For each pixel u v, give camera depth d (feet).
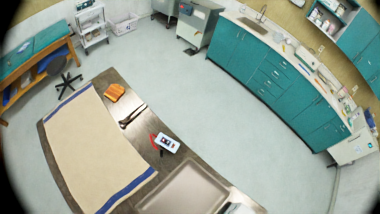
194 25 6.943
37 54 3.121
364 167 3.632
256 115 6.573
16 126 2.926
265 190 4.637
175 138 2.271
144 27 8.646
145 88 6.006
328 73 4.957
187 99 6.185
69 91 4.905
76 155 1.621
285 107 6.027
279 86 5.721
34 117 3.602
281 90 5.740
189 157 2.058
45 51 3.476
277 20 5.587
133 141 2.071
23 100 3.652
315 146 5.633
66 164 1.473
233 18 5.379
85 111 2.057
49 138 1.539
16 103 3.374
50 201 2.331
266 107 7.020
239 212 1.510
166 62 7.122
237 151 5.384
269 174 5.057
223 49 6.650
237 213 1.499
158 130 2.275
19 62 2.445
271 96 6.295
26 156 2.648
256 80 6.414
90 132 1.904
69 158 1.545
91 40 6.107
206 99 6.408
